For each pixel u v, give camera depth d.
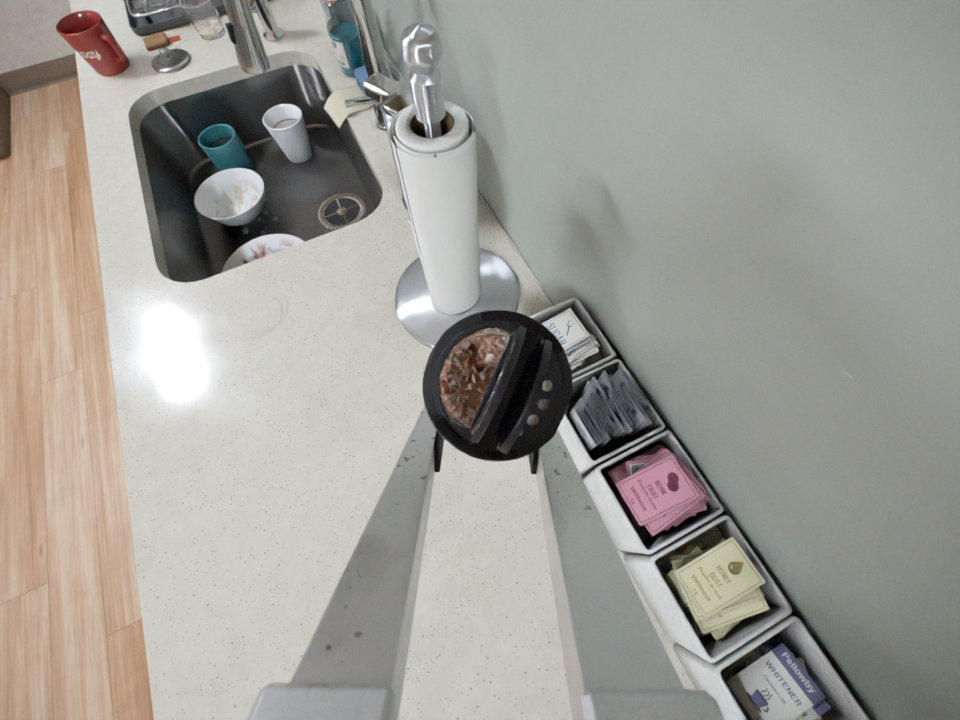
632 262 0.402
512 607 0.470
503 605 0.471
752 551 0.398
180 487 0.534
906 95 0.174
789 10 0.199
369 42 0.676
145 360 0.611
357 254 0.683
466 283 0.554
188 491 0.532
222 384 0.592
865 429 0.253
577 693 0.086
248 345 0.617
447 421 0.119
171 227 0.806
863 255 0.214
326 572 0.490
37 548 1.311
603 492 0.442
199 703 0.441
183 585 0.487
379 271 0.668
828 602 0.348
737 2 0.219
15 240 1.840
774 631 0.371
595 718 0.075
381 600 0.097
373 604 0.096
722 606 0.378
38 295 1.714
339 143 1.041
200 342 0.621
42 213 1.903
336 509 0.519
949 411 0.208
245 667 0.453
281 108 0.961
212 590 0.485
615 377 0.480
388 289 0.653
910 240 0.193
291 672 0.450
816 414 0.281
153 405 0.582
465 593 0.477
